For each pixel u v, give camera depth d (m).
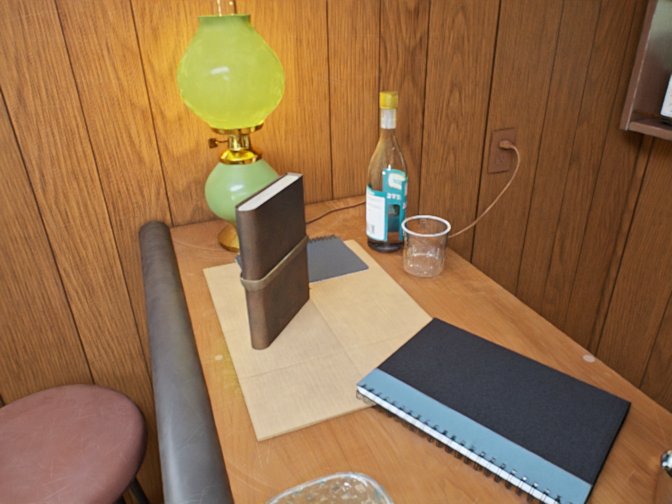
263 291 0.660
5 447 0.879
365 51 1.080
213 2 0.934
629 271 1.633
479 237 1.429
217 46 0.799
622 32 1.310
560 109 1.342
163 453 0.542
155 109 0.975
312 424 0.579
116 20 0.890
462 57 1.171
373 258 0.937
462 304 0.794
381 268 0.893
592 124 1.406
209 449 0.534
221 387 0.640
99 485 0.821
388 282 0.850
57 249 1.018
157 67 0.946
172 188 1.051
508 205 1.418
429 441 0.542
